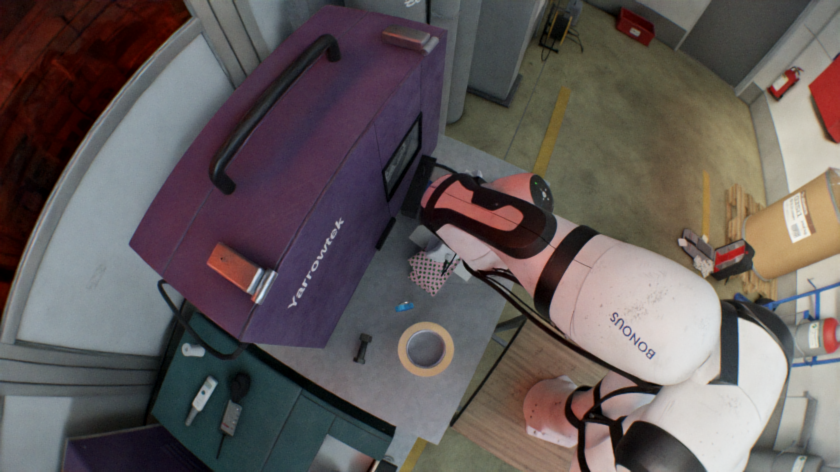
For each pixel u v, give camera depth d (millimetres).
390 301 719
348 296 666
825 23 808
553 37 2106
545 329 400
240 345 532
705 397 165
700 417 158
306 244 385
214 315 326
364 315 709
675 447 155
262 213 365
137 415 782
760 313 174
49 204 362
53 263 408
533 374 794
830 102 913
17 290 312
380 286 729
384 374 670
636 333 198
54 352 424
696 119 2070
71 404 491
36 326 378
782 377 141
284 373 728
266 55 777
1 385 260
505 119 1950
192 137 701
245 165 387
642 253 232
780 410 1055
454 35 1078
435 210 441
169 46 482
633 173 1852
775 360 147
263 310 345
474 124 1931
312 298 478
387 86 426
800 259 1092
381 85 427
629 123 1991
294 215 364
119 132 482
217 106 732
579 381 784
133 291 681
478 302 719
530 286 310
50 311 416
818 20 859
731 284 1612
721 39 1961
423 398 655
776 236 1245
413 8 702
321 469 706
